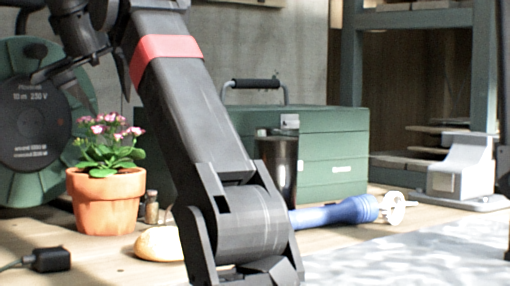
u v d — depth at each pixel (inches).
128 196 39.54
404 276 31.55
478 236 39.72
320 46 69.80
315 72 69.62
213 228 20.67
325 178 52.13
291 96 67.78
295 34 67.52
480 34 60.28
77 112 44.10
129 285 30.56
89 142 44.84
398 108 83.51
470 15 60.92
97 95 54.59
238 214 20.89
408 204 50.38
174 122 23.13
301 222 41.68
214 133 23.07
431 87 86.03
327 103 75.67
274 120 48.92
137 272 32.62
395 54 82.44
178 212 22.59
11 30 49.75
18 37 41.03
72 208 45.84
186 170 22.49
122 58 37.65
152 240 34.35
